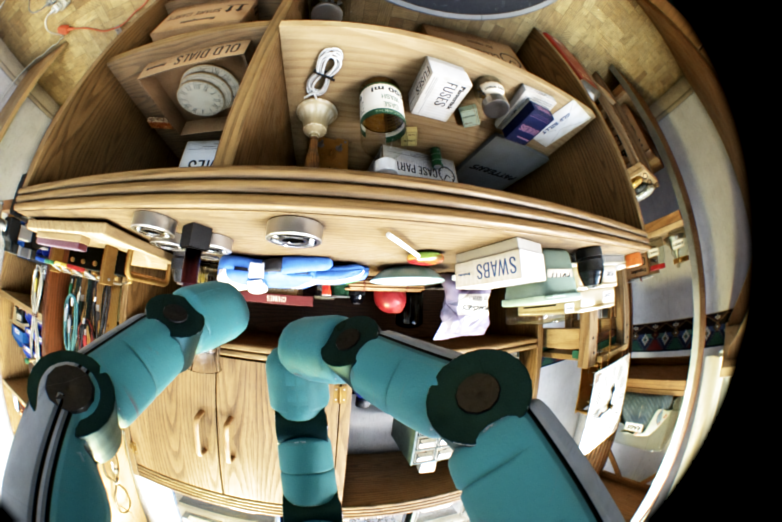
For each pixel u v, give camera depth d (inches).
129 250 10.47
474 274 9.66
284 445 2.46
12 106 9.67
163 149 22.12
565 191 16.39
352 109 17.41
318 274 13.22
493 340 20.94
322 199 6.97
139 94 14.88
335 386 17.36
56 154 8.98
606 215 11.69
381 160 12.92
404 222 7.42
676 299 10.98
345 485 17.64
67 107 8.72
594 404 10.03
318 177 7.21
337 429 16.99
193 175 7.10
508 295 10.67
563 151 16.02
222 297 2.79
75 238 7.96
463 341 22.47
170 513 18.92
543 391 27.35
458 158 21.99
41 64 11.79
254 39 11.97
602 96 13.02
